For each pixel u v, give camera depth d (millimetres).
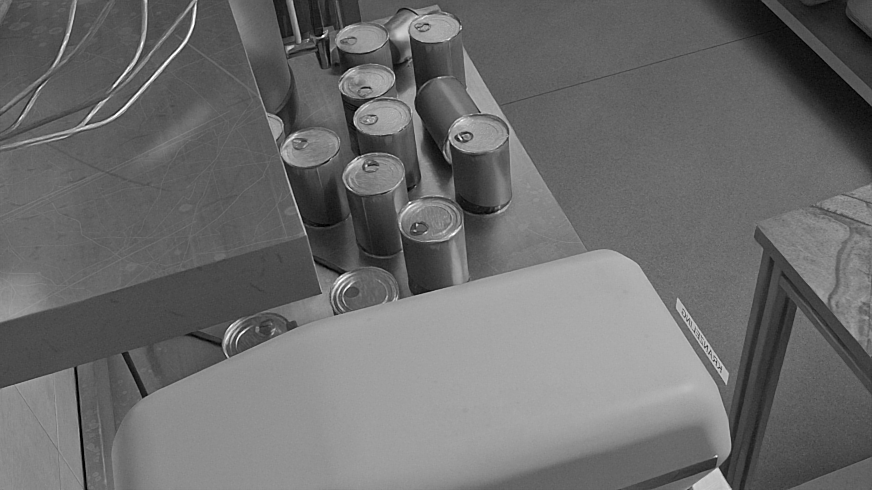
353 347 625
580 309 641
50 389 1000
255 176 360
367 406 593
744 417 1490
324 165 1241
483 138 1244
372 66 1367
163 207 353
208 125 383
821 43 2552
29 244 347
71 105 400
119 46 426
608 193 2565
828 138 2626
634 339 622
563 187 2596
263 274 344
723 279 2334
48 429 950
